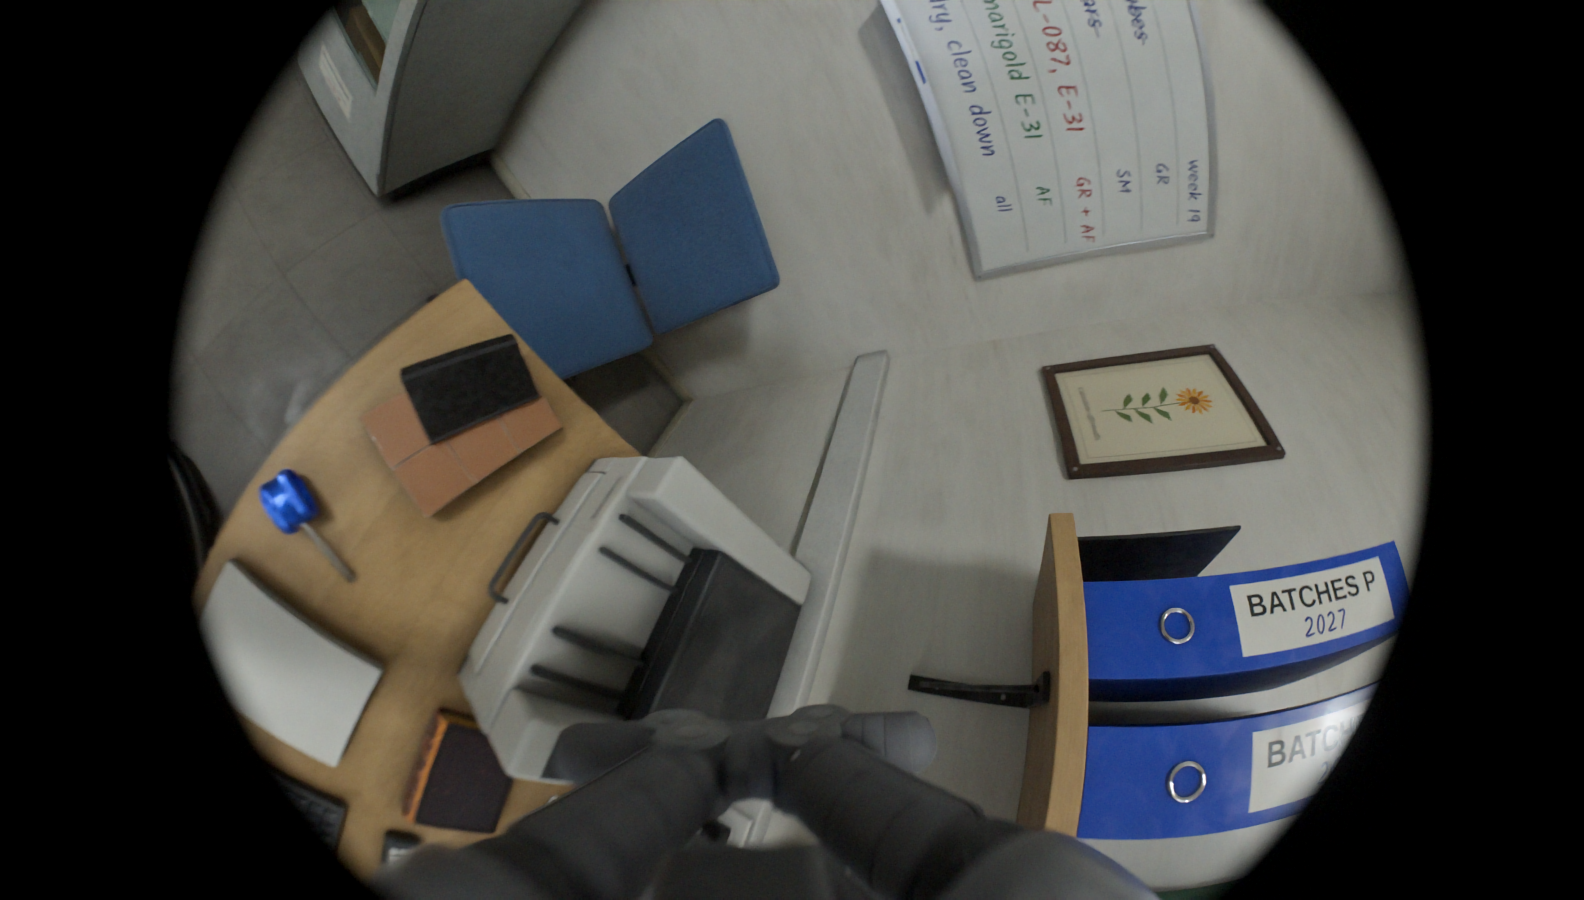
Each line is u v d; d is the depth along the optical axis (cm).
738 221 70.0
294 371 41.6
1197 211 45.0
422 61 29.5
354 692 17.1
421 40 24.9
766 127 66.0
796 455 95.2
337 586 19.8
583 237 75.5
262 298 31.6
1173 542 22.8
